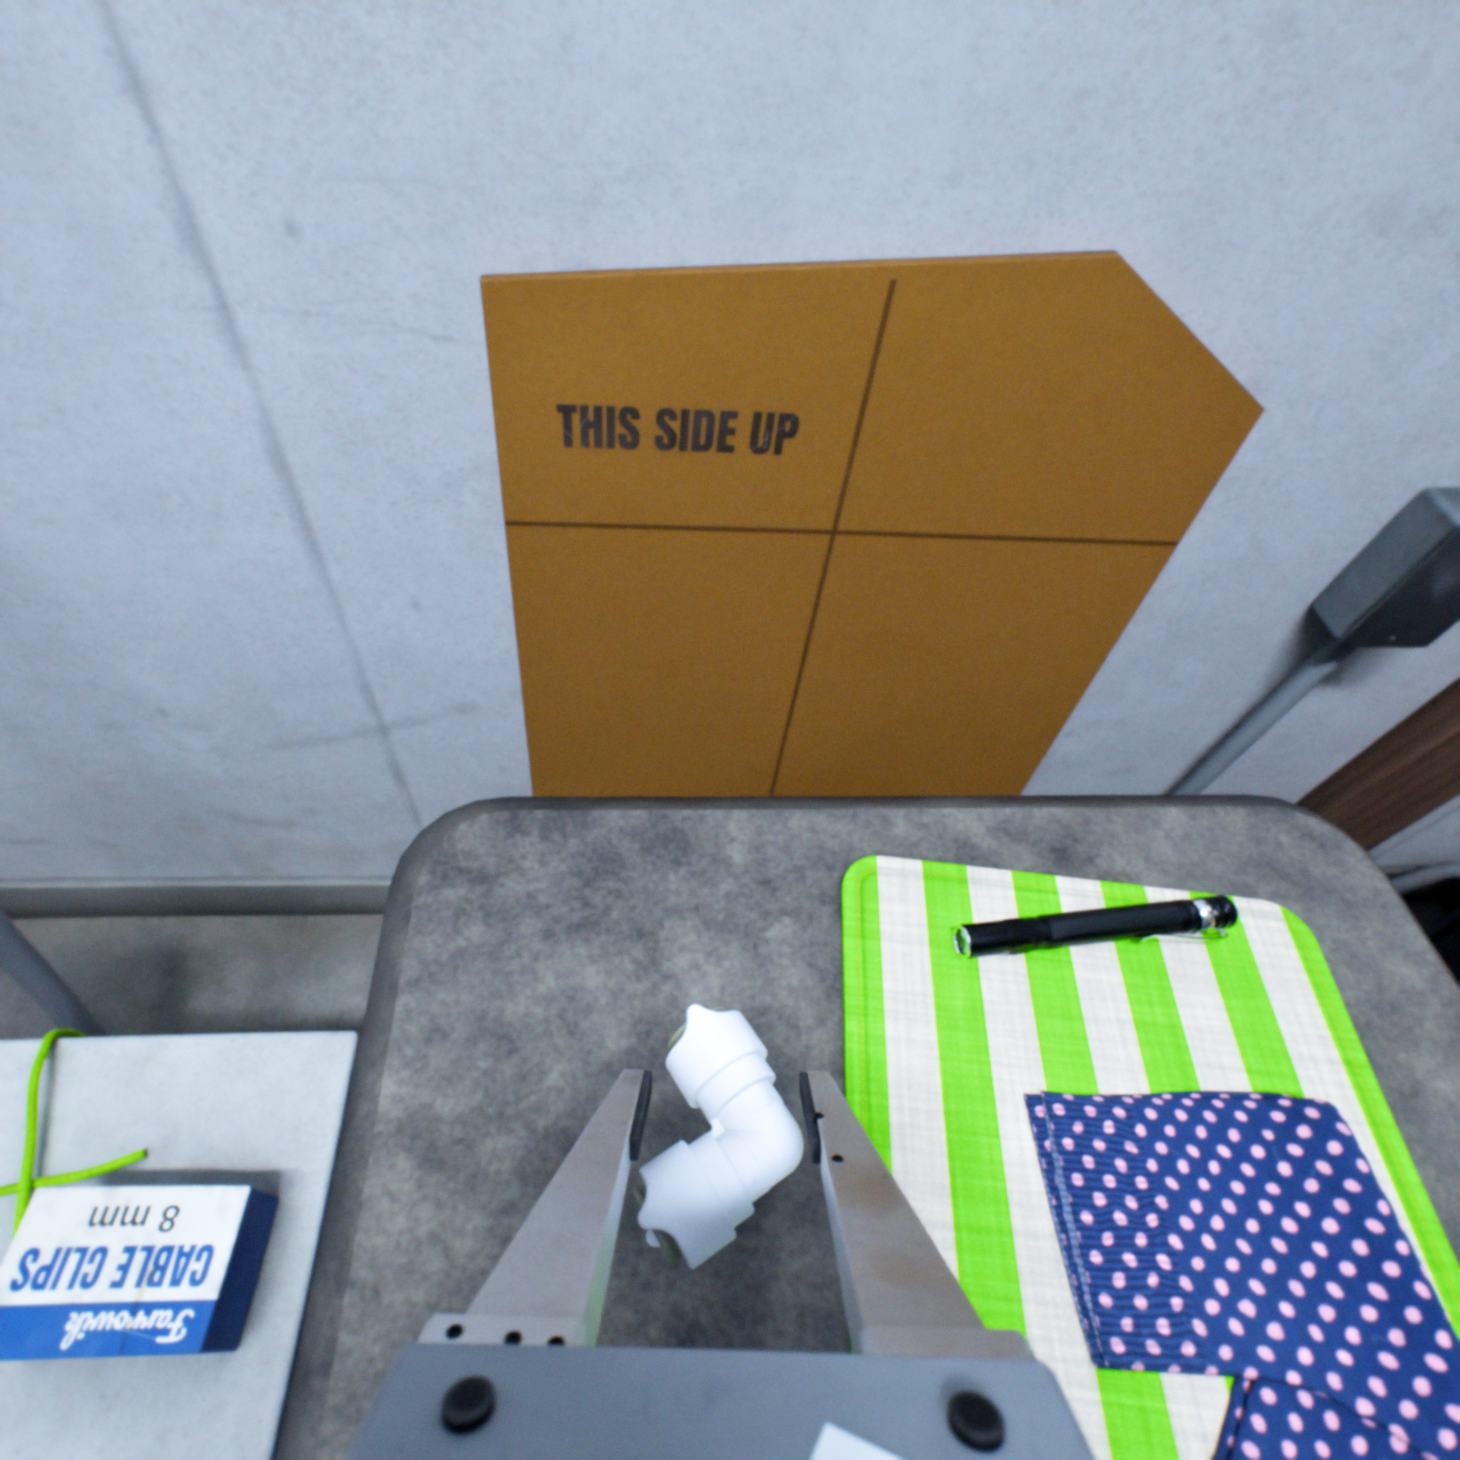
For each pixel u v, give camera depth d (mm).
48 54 349
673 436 488
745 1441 89
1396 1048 320
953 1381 96
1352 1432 239
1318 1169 274
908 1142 283
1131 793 891
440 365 464
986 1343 114
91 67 353
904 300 435
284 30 345
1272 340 477
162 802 812
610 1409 93
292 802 823
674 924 330
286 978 963
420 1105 281
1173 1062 307
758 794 768
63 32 344
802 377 465
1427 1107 307
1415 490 572
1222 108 384
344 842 893
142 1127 446
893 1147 282
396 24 345
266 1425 376
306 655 651
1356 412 519
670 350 449
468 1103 282
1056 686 676
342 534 557
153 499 527
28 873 916
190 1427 374
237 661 653
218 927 995
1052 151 393
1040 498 535
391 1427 92
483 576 594
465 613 623
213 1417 376
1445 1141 299
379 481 524
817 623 609
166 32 344
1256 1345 249
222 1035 479
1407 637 626
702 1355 100
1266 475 554
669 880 342
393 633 636
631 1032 302
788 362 458
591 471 503
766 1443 89
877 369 463
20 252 408
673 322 438
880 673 653
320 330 445
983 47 360
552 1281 130
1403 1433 234
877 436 495
